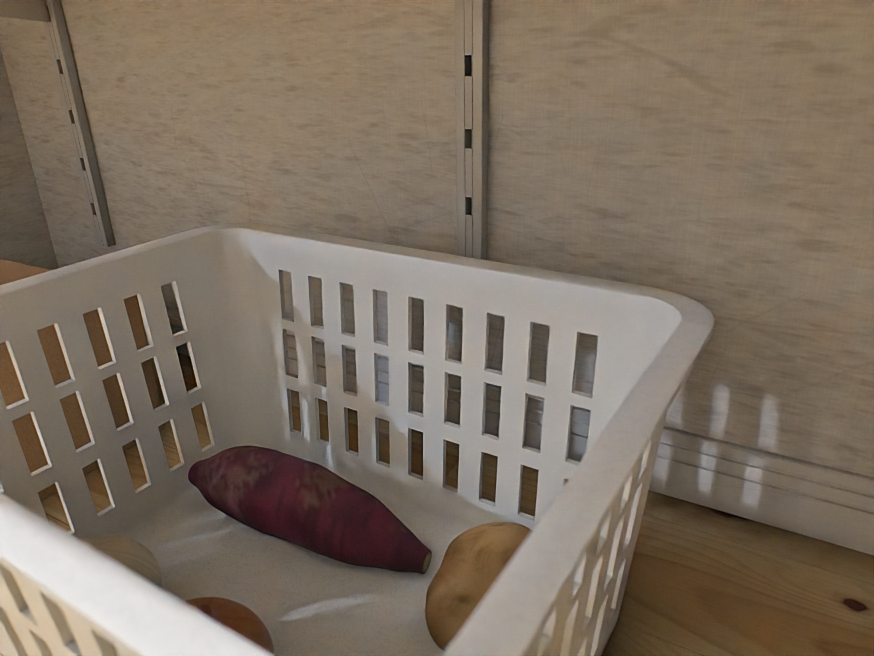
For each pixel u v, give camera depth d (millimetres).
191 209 683
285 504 439
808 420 448
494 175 499
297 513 436
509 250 516
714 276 445
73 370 432
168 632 162
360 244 465
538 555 183
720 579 437
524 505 510
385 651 386
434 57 489
